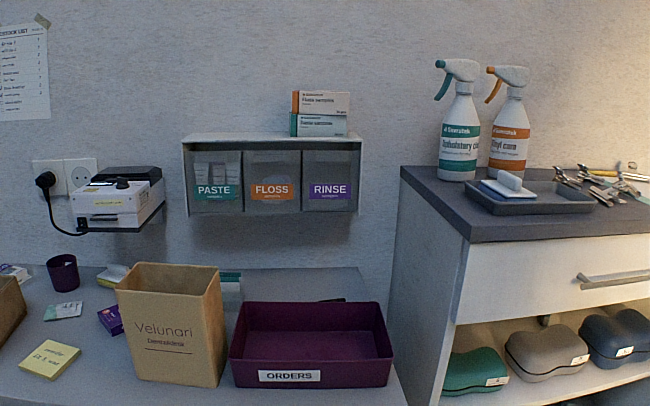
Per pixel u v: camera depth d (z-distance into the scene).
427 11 0.737
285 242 0.866
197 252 0.853
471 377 0.721
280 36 0.728
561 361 0.741
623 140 0.875
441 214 0.607
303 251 0.878
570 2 0.751
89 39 0.683
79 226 0.621
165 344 0.491
